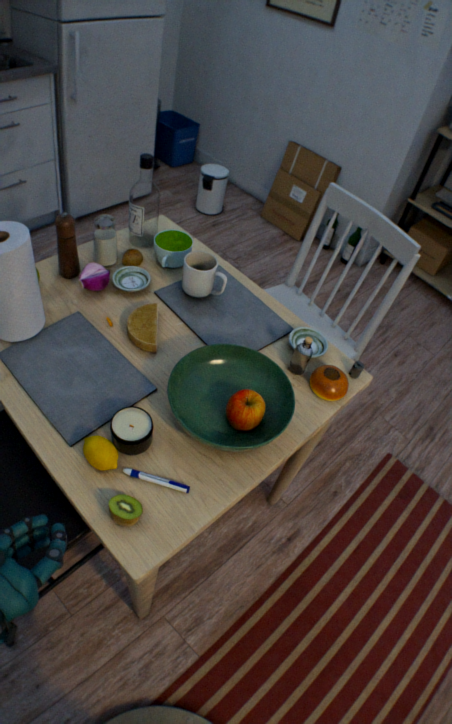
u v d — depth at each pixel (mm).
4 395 859
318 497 1635
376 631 1330
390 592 1423
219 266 1217
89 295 1078
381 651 1288
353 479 1705
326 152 2439
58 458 795
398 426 1908
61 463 789
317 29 2072
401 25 1769
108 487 776
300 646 1276
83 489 765
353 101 2158
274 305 1157
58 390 882
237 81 2615
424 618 1373
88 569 1340
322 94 2263
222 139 2957
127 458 819
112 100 2102
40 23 1759
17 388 875
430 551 1540
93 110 2067
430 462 1808
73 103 1964
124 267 1129
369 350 2187
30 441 806
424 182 2562
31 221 2370
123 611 1275
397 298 2507
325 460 1744
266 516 1557
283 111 2499
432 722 1151
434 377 2141
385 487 1695
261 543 1490
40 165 2112
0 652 1126
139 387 919
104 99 2066
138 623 1260
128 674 1158
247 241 2623
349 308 2372
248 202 2929
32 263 866
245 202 2923
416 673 1248
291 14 2121
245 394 870
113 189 2514
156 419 884
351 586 1424
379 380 2067
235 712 1126
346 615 1357
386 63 1925
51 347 949
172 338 1028
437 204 2369
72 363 931
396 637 1322
